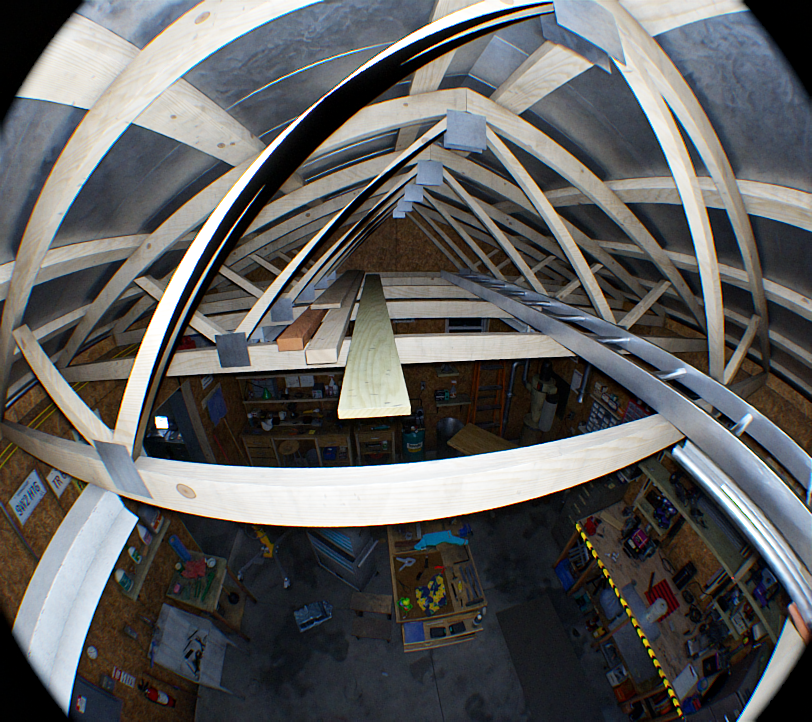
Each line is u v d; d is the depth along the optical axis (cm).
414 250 338.8
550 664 151.6
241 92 34.8
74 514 20.3
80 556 16.0
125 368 76.4
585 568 215.3
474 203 133.4
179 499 33.1
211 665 93.4
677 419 42.4
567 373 355.3
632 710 67.8
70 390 24.0
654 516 169.1
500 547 292.1
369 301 139.3
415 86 57.2
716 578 86.6
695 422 37.0
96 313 63.6
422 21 31.5
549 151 73.5
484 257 205.2
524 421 407.5
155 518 132.8
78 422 23.9
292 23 22.2
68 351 62.7
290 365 90.2
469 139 70.3
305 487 34.7
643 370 54.0
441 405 403.2
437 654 180.7
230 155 53.7
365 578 235.3
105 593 57.6
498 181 129.7
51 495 41.4
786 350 43.5
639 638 108.6
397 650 184.6
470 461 40.3
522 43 36.9
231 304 187.2
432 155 120.7
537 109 63.0
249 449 343.6
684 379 60.7
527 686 137.0
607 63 19.4
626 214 85.0
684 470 138.5
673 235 79.6
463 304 154.5
